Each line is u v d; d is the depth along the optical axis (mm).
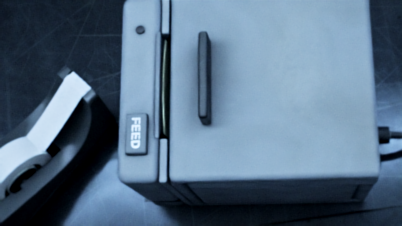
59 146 513
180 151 415
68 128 512
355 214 502
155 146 420
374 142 400
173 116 422
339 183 417
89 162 543
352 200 494
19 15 588
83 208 534
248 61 424
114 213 529
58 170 506
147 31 440
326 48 419
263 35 427
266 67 421
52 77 567
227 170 408
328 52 418
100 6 578
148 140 420
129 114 421
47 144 501
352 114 406
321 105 410
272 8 431
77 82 491
